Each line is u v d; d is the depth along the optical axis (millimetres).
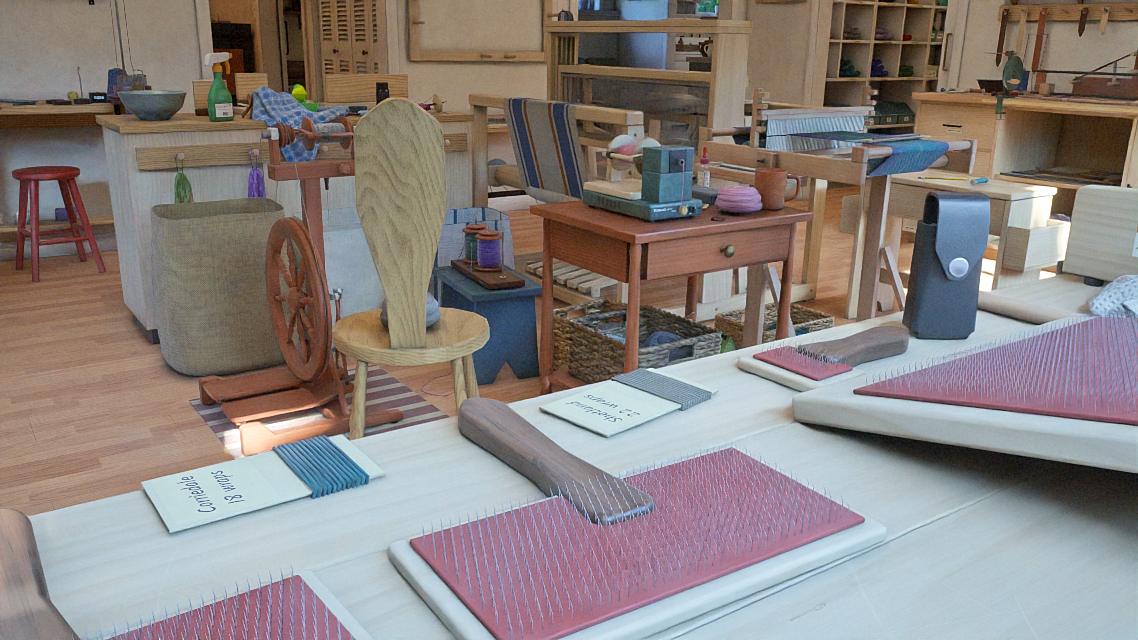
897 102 7380
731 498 459
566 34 4112
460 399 1937
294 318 2575
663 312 2491
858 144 2963
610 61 11302
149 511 459
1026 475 517
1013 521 466
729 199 2210
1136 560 433
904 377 579
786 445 549
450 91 5367
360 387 1909
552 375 2424
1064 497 492
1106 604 398
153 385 2809
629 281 2066
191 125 3050
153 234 2855
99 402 2673
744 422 581
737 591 391
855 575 416
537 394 2799
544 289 2361
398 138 1692
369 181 1721
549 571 386
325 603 373
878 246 3021
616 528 428
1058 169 4601
